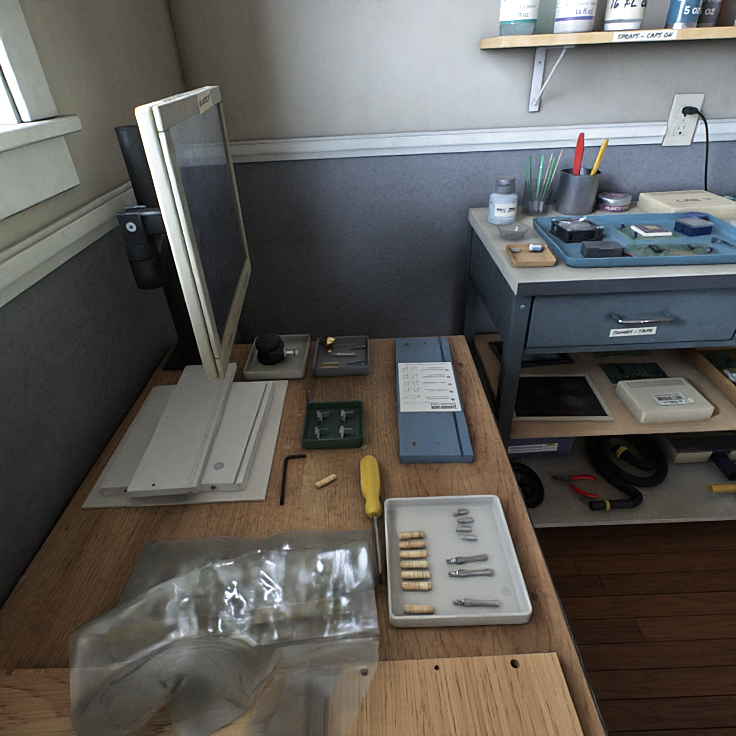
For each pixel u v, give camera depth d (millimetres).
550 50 1078
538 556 528
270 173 1220
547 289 864
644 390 1145
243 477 621
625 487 1323
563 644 448
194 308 502
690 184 1243
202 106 563
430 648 451
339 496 612
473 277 1275
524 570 514
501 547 536
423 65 1093
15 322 551
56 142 618
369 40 1065
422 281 1389
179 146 464
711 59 1089
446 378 790
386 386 810
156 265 633
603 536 1392
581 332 936
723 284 861
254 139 1176
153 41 943
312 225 1296
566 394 1198
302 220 1288
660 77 1109
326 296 1413
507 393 1018
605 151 1197
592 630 1170
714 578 1267
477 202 1265
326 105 1136
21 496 549
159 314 925
